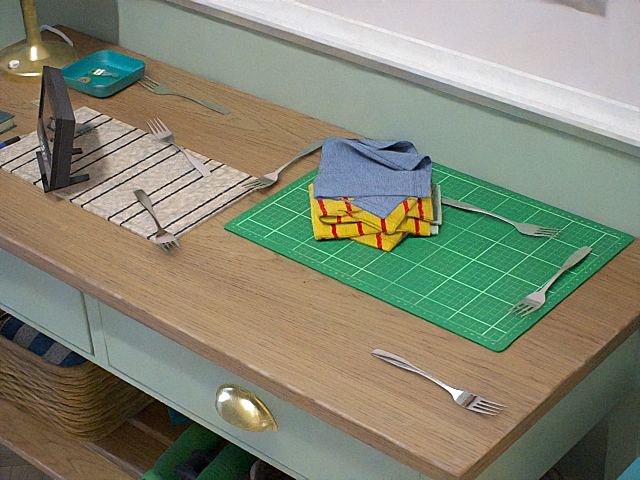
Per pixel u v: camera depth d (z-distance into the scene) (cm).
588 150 177.3
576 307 165.7
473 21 180.6
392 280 172.1
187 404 178.4
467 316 165.0
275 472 196.3
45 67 199.6
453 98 189.2
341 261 176.2
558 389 154.0
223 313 168.7
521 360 157.9
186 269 177.2
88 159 201.9
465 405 151.3
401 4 187.8
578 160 179.2
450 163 195.2
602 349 159.6
